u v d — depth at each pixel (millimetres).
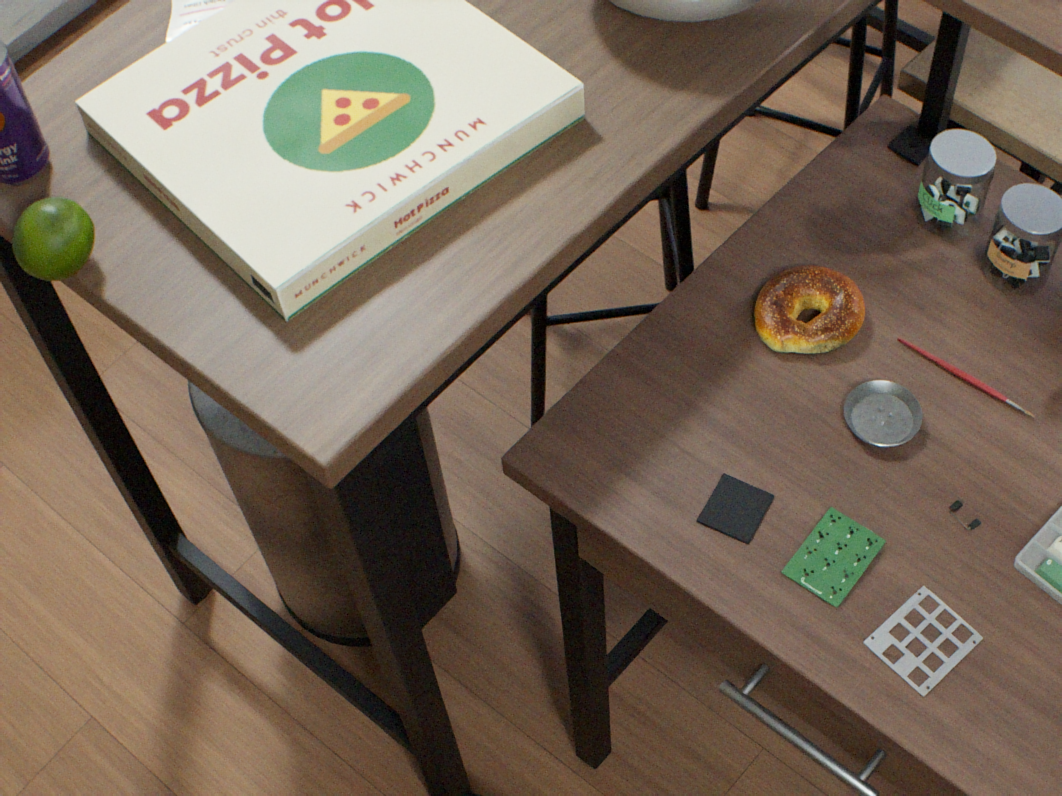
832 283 1318
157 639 2025
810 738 1983
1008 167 1428
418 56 1204
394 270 1154
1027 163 1441
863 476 1267
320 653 1813
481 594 2064
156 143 1161
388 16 1227
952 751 1163
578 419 1286
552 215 1181
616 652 1775
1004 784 1152
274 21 1225
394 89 1186
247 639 2028
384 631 1372
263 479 1623
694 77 1253
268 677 2005
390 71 1196
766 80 1273
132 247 1165
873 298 1350
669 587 1236
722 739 1980
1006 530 1248
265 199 1133
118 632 2029
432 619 2046
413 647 1443
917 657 1196
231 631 2033
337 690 1813
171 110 1178
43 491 2125
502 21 1282
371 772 1950
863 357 1321
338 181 1141
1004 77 1458
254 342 1123
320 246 1112
